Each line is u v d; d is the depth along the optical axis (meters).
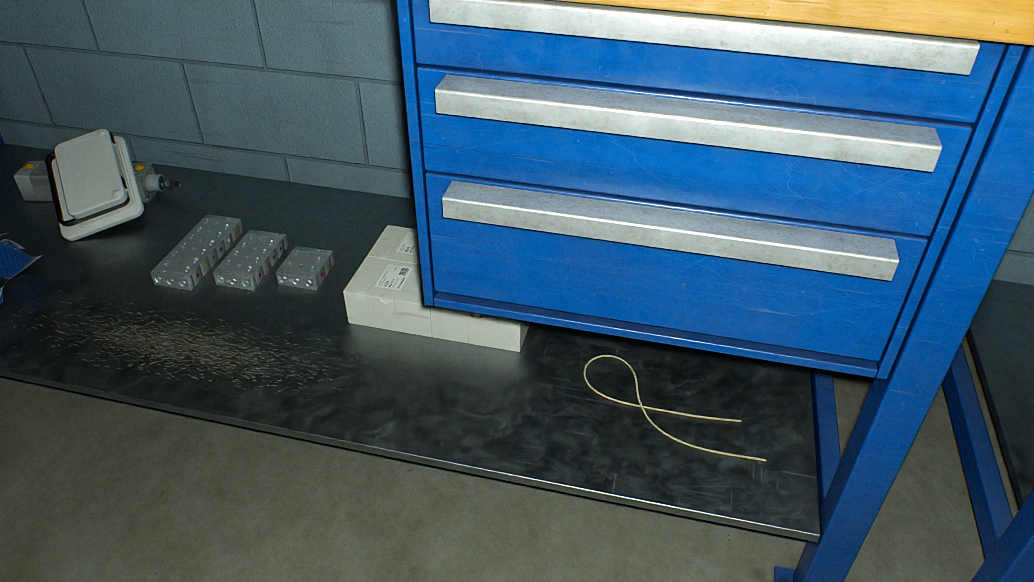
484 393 1.195
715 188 0.732
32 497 1.238
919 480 1.277
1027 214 1.391
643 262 0.803
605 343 1.285
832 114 0.662
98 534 1.187
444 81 0.713
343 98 1.585
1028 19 0.536
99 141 1.534
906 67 0.591
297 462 1.300
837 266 0.713
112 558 1.155
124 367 1.233
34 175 1.578
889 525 1.209
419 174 0.802
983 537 1.054
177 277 1.373
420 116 0.769
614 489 1.056
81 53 1.670
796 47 0.602
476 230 0.829
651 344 1.284
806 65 0.642
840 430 1.361
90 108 1.759
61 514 1.214
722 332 0.834
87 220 1.492
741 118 0.658
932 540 1.187
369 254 1.358
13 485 1.256
